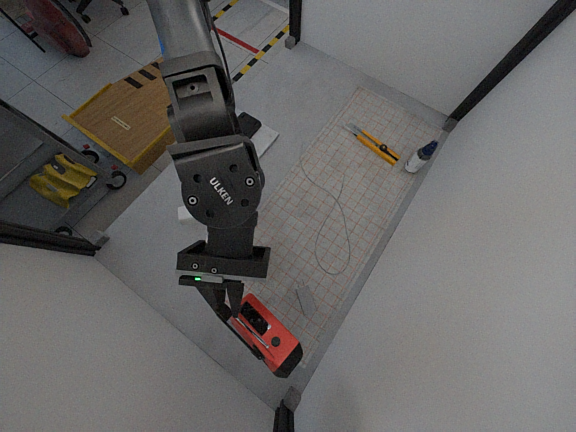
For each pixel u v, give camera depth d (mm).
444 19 544
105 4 2007
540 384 131
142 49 1847
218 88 226
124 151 1444
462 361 187
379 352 311
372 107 732
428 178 618
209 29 362
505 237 227
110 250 584
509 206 250
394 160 656
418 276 341
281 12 2001
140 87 1623
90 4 2005
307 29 769
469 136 517
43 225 1221
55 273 417
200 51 226
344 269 573
